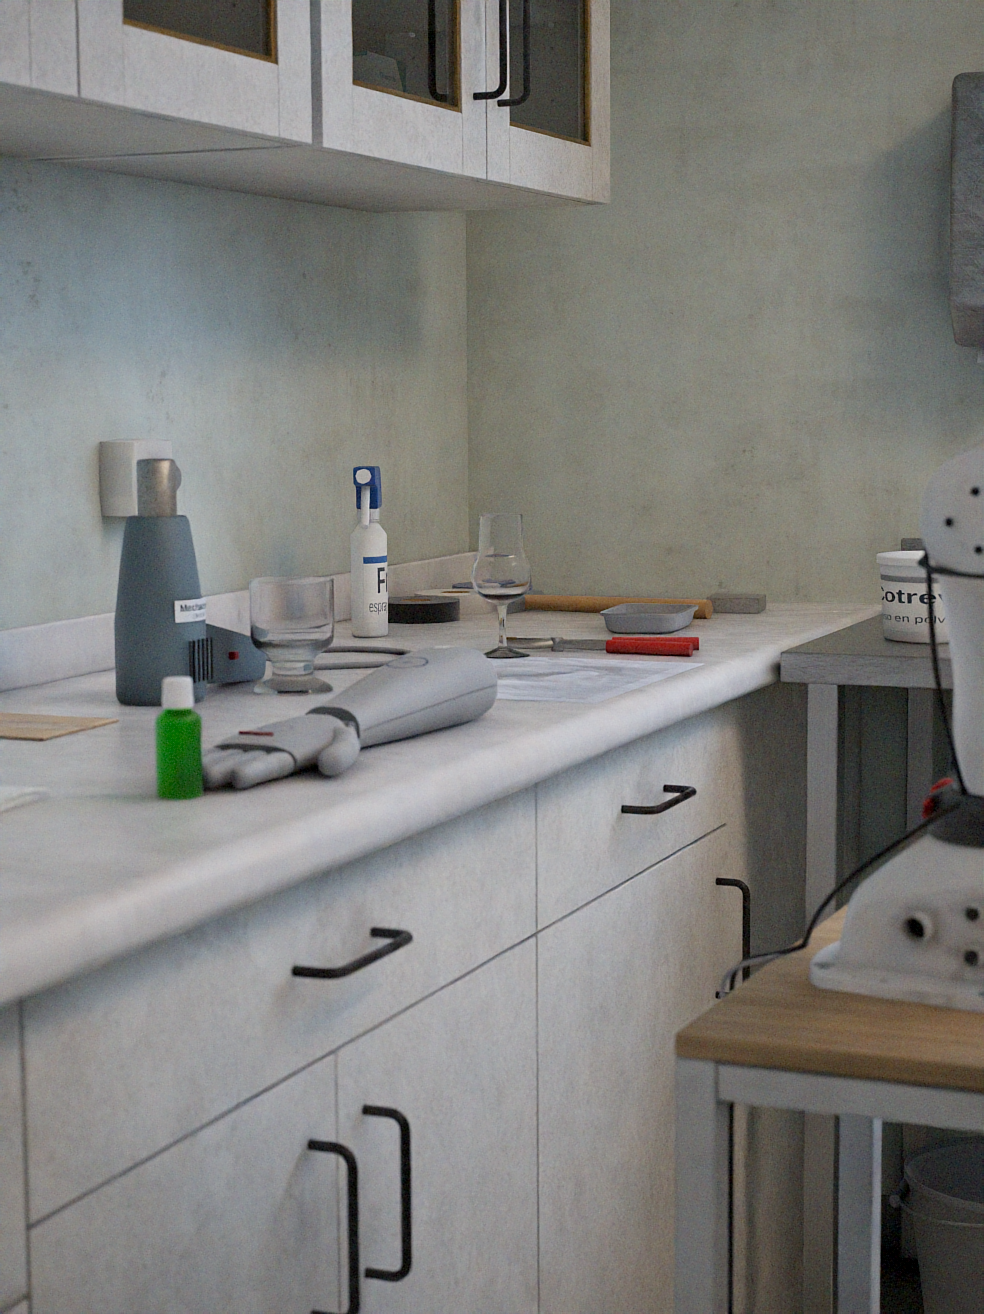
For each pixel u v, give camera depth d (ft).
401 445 10.429
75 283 7.982
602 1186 7.502
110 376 8.206
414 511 10.582
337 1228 5.736
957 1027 5.091
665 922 7.993
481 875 6.488
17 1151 4.447
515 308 10.941
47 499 7.874
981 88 9.589
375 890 5.862
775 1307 9.525
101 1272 4.739
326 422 9.747
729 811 8.681
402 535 10.474
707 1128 5.059
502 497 11.067
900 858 5.478
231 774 5.638
